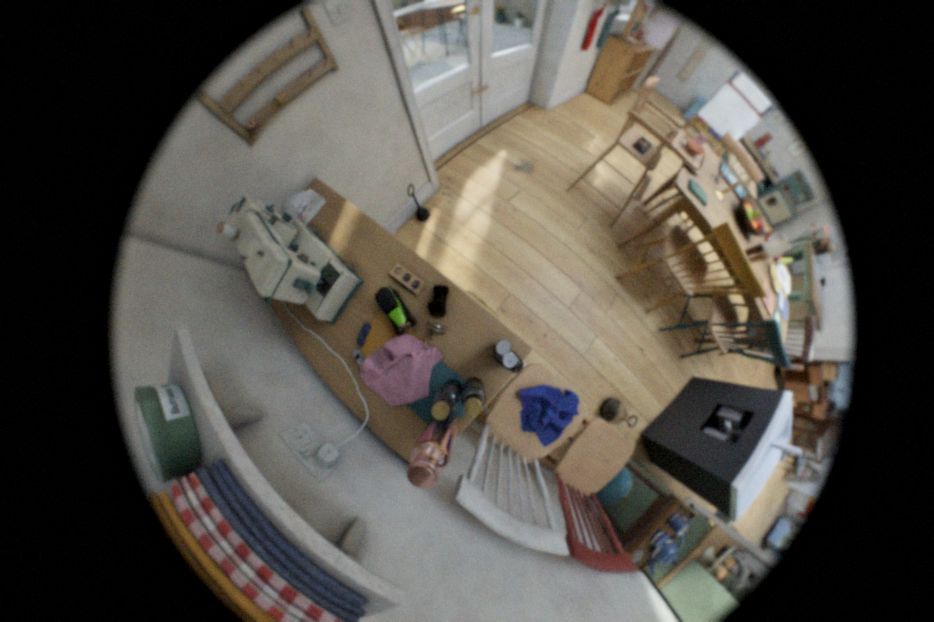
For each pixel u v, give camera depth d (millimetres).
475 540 404
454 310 533
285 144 372
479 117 1218
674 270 854
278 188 469
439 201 1326
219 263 404
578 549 399
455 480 617
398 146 791
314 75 246
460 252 1311
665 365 1286
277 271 276
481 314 533
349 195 800
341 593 81
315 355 527
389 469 467
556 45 701
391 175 921
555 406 804
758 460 400
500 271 1307
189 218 225
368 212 998
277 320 553
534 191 1332
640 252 1319
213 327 280
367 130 590
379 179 878
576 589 335
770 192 1072
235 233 252
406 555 264
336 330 530
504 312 1297
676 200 679
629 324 1297
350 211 545
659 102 1436
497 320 533
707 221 569
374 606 90
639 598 318
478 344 530
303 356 555
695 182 550
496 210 1324
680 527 422
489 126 1356
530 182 1335
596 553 428
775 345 436
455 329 531
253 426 248
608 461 823
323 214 545
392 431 520
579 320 1297
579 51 785
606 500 901
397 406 523
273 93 209
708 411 898
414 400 507
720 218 566
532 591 295
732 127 658
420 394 508
